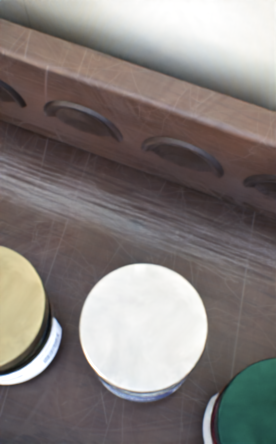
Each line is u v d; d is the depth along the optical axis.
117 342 0.329
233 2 0.334
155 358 0.326
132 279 0.339
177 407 0.403
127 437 0.398
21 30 0.372
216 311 0.422
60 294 0.426
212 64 0.391
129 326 0.331
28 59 0.367
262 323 0.420
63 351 0.414
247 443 0.314
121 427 0.400
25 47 0.368
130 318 0.333
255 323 0.420
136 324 0.332
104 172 0.453
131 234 0.438
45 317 0.339
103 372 0.324
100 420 0.401
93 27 0.403
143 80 0.361
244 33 0.353
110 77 0.362
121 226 0.440
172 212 0.443
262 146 0.354
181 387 0.407
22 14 0.420
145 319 0.333
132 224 0.441
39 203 0.445
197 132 0.368
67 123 0.415
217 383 0.408
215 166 0.393
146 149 0.408
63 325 0.419
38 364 0.379
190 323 0.332
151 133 0.391
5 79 0.398
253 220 0.442
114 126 0.400
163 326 0.331
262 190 0.400
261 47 0.359
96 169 0.453
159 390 0.324
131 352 0.327
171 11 0.360
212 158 0.389
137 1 0.363
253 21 0.342
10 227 0.440
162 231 0.439
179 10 0.356
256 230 0.439
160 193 0.448
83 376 0.409
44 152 0.457
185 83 0.361
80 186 0.449
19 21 0.429
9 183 0.450
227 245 0.436
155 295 0.336
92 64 0.365
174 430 0.399
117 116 0.387
